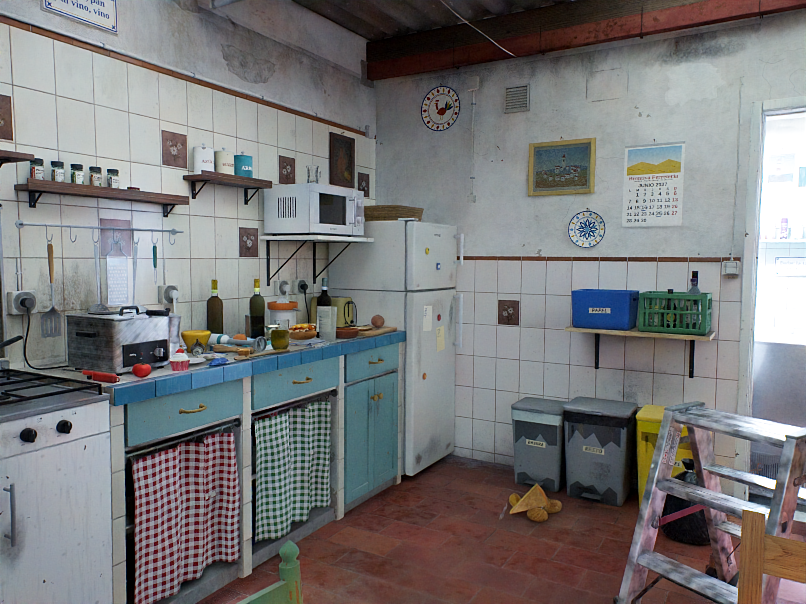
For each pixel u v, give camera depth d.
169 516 2.231
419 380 3.636
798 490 1.907
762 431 2.001
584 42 3.437
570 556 2.759
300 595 0.871
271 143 3.406
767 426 2.061
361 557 2.730
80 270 2.503
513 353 3.879
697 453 2.319
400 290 3.580
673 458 2.224
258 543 2.726
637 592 2.149
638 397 3.525
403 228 3.546
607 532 3.003
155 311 2.181
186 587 2.370
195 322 3.008
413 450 3.610
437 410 3.853
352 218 3.456
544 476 3.521
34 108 2.330
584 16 3.435
